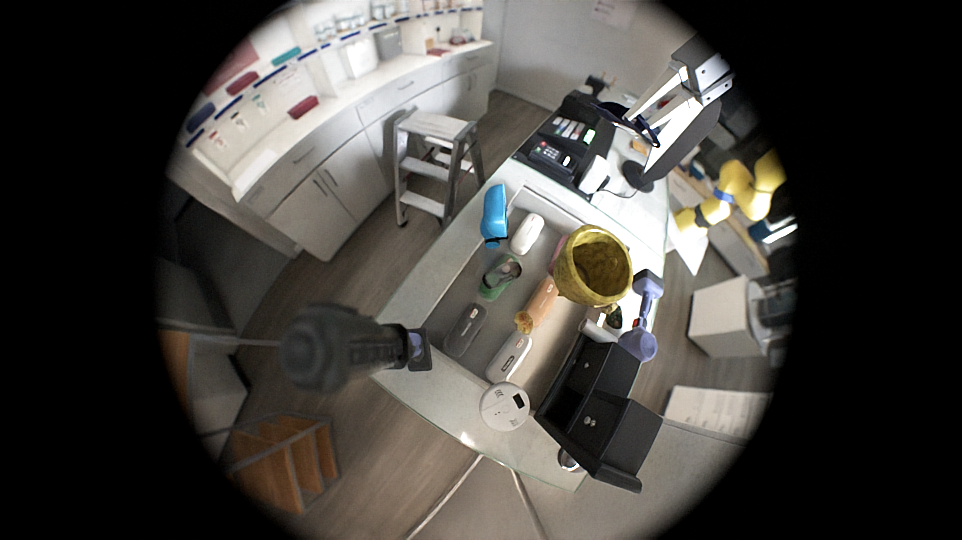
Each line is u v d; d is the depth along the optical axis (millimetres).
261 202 688
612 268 395
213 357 843
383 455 990
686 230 645
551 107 2299
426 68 1017
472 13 1090
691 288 1522
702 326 1180
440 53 1055
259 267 1365
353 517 765
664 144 441
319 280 1371
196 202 1621
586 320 415
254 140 685
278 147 684
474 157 1181
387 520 793
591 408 266
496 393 366
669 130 461
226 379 828
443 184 1726
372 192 1399
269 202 730
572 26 1272
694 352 1291
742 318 816
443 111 1479
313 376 86
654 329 1366
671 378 1215
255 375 1052
